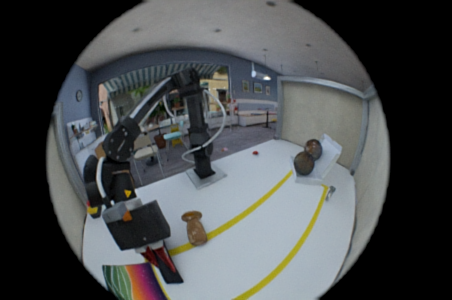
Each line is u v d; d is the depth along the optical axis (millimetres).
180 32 1324
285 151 695
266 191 402
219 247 231
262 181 457
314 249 146
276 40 1539
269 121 5185
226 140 3067
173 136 2151
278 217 290
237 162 611
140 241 122
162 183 480
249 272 155
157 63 2177
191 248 227
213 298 93
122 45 803
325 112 486
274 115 5266
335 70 1386
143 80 3093
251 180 471
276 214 302
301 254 154
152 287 90
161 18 566
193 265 181
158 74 3194
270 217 297
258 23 965
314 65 2098
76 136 851
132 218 130
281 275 122
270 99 5391
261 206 343
